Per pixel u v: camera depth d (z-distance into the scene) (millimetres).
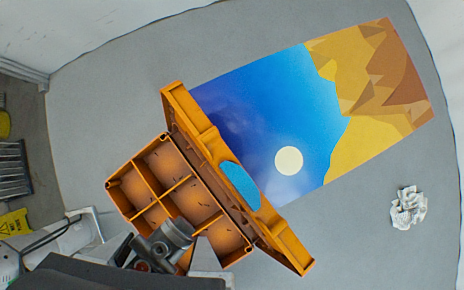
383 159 477
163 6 453
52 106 508
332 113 482
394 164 475
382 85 478
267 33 489
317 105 484
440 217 466
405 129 474
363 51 480
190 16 496
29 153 1448
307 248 481
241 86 490
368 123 479
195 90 493
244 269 486
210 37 494
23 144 1431
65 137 505
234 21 492
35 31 329
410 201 444
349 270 476
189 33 496
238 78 490
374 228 476
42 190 1440
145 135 497
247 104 489
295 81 486
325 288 478
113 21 433
